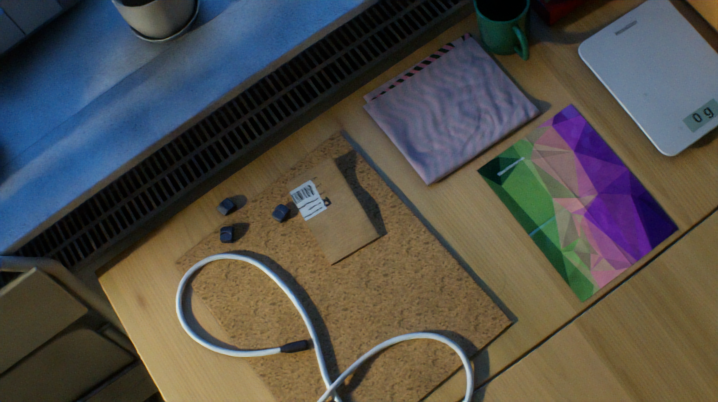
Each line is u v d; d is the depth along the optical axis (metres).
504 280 1.220
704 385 1.117
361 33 1.432
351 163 1.322
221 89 1.259
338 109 1.362
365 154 1.327
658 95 1.257
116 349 1.502
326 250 1.273
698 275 1.171
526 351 1.180
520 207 1.253
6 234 1.240
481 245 1.244
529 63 1.333
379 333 1.222
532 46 1.342
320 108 1.416
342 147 1.334
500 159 1.285
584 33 1.335
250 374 1.236
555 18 1.337
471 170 1.288
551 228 1.234
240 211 1.326
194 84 1.271
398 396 1.185
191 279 1.301
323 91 1.546
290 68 1.429
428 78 1.349
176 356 1.265
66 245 1.387
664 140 1.231
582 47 1.307
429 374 1.189
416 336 1.203
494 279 1.223
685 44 1.278
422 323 1.216
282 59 1.267
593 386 1.146
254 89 1.427
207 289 1.291
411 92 1.345
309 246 1.286
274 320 1.255
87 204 1.432
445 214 1.271
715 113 1.231
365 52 1.455
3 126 1.310
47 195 1.250
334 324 1.238
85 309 1.363
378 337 1.220
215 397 1.233
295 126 1.415
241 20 1.296
